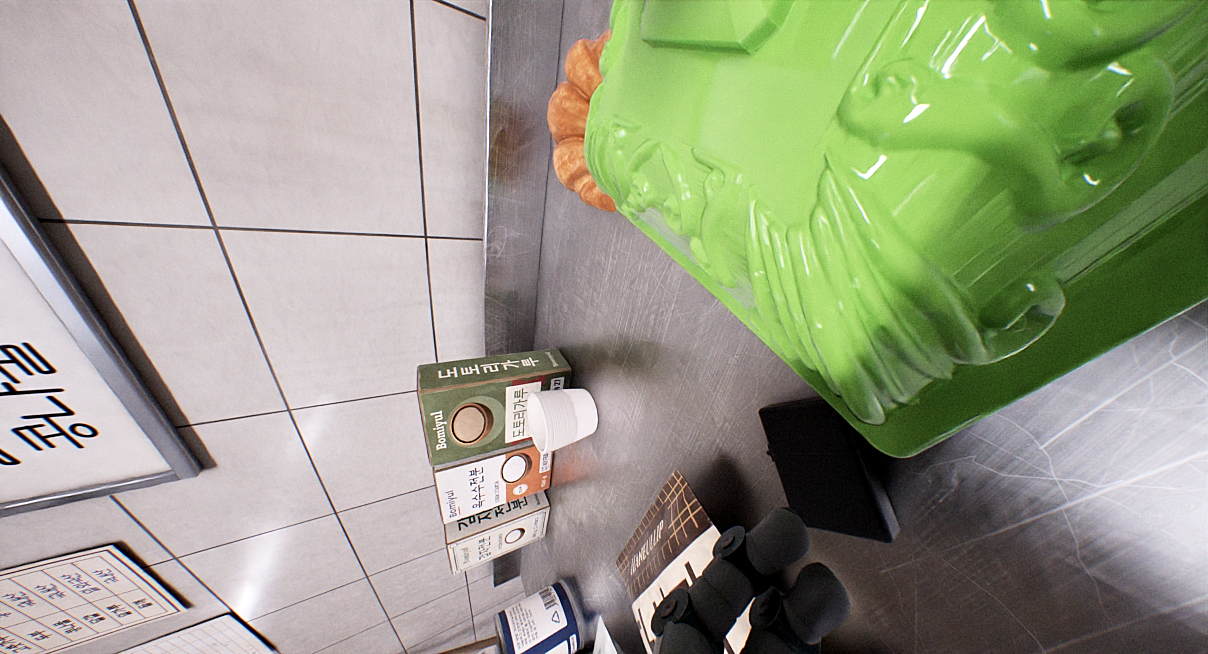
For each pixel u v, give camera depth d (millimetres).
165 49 213
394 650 795
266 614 518
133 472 318
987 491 84
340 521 506
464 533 432
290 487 432
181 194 252
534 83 320
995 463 83
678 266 195
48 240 223
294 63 250
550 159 365
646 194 83
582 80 203
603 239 273
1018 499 79
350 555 553
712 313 175
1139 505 63
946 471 92
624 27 77
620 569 256
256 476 399
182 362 305
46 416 263
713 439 182
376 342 402
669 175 68
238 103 245
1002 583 82
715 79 55
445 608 818
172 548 384
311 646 620
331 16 248
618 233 252
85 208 227
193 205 259
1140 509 62
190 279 280
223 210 270
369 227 338
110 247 244
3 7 173
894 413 60
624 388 266
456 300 432
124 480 316
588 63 196
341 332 374
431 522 622
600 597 355
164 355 295
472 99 329
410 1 267
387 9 262
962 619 90
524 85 316
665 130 68
